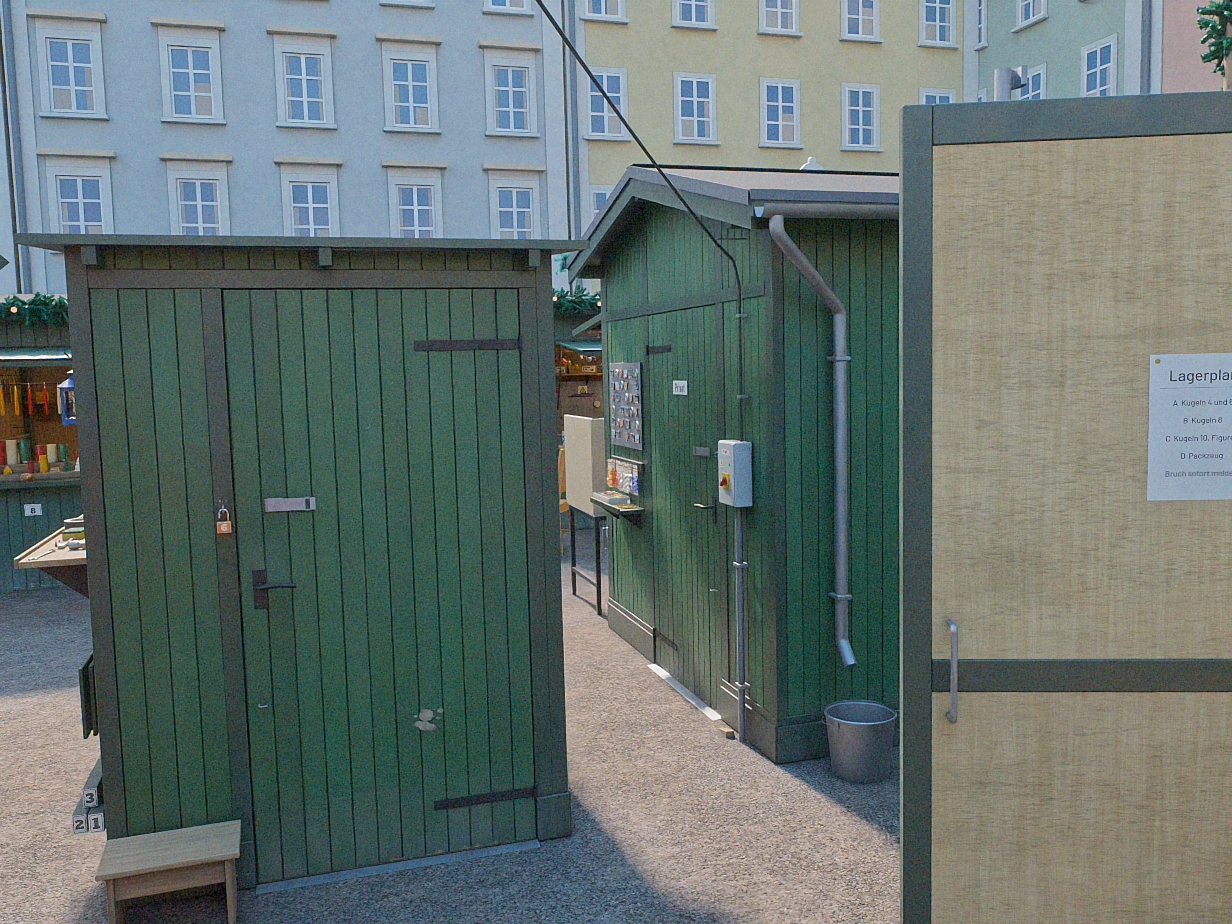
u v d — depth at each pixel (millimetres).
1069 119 2048
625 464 6064
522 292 3550
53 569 3428
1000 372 2107
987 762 2183
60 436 10390
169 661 3308
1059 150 2058
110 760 3274
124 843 3231
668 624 5638
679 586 5434
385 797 3547
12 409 9857
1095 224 2066
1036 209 2072
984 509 2135
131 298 3192
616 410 6314
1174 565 2114
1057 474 2117
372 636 3491
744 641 4657
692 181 4450
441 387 3496
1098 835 2178
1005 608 2150
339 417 3404
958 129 2067
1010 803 2187
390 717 3530
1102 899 2190
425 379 3477
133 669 3276
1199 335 2069
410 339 3451
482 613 3599
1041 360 2098
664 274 5421
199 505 3297
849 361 4333
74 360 3154
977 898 2212
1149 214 2056
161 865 3084
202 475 3293
